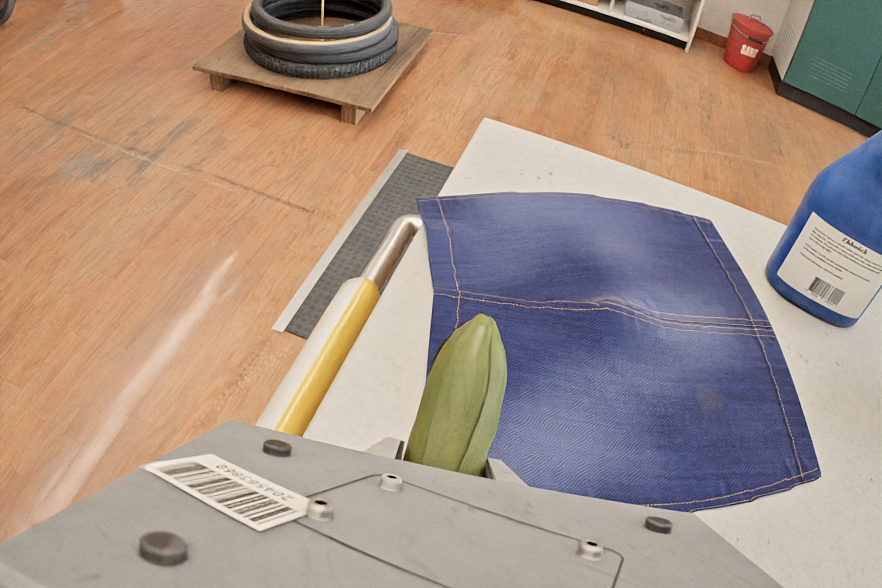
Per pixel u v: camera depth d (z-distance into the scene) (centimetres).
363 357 40.2
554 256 49.1
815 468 38.0
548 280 47.1
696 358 43.7
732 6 330.0
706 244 53.7
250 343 148.1
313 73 219.7
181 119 211.7
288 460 11.4
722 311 47.8
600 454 37.1
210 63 223.1
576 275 48.0
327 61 218.6
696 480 36.5
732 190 230.3
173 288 156.4
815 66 288.1
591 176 58.9
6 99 211.8
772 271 50.7
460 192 54.0
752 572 9.7
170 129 206.5
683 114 269.7
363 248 176.5
